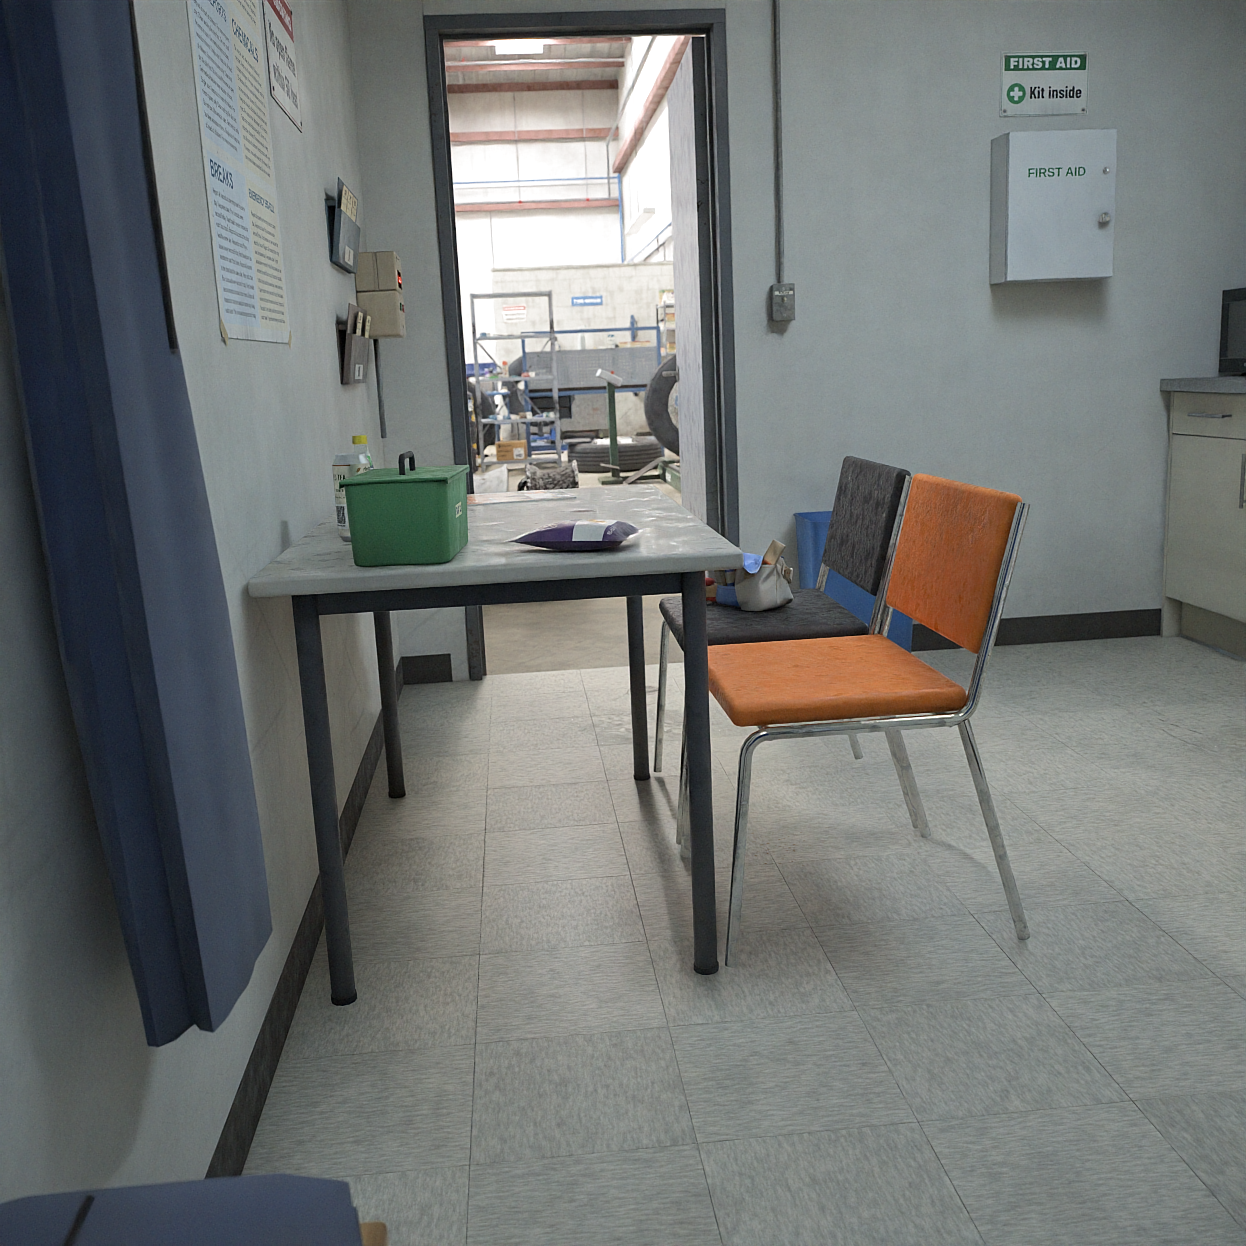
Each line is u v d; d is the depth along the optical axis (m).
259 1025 1.803
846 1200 1.529
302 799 2.253
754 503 4.213
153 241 1.082
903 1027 1.919
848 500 2.905
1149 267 4.174
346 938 2.053
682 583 1.991
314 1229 0.737
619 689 4.036
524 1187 1.582
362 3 3.795
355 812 2.892
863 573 2.691
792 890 2.438
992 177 4.047
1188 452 4.157
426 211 3.932
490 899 2.461
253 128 2.167
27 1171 0.978
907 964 2.118
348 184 3.547
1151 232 4.151
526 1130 1.702
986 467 4.260
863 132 4.004
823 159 4.009
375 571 1.875
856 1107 1.719
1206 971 2.046
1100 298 4.180
